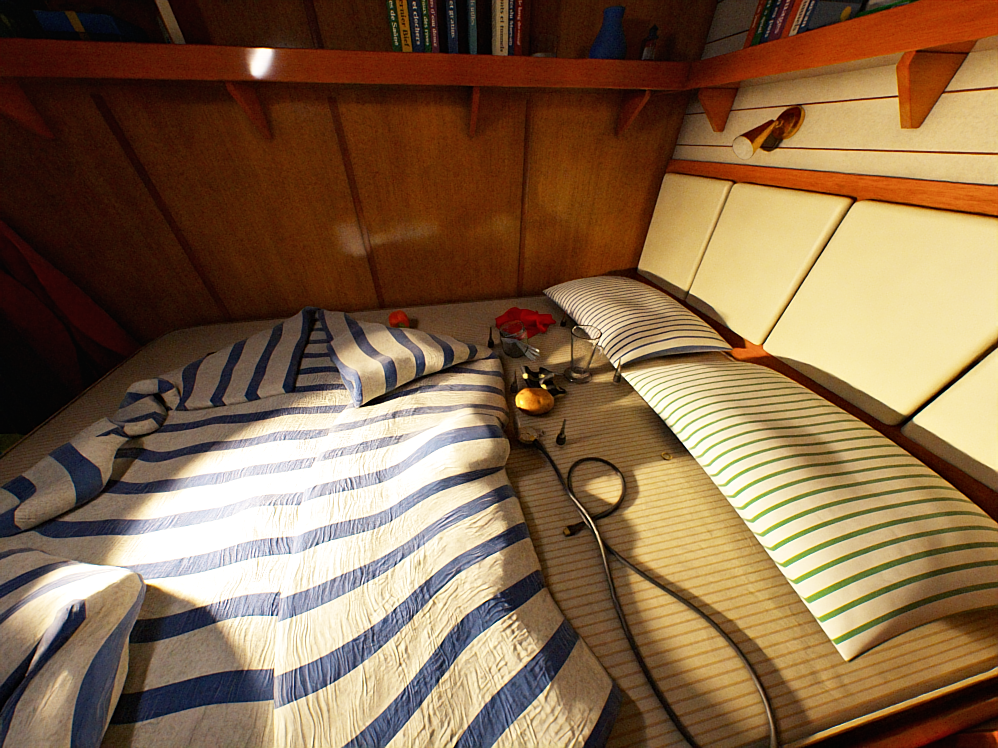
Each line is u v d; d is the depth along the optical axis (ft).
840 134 2.337
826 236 2.388
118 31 2.254
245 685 1.270
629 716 1.263
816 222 2.422
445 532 1.665
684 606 1.539
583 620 1.496
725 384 2.264
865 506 1.543
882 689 1.334
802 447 1.818
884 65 2.051
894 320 2.072
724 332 3.439
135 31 2.408
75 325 3.359
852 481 1.653
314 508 1.780
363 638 1.326
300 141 3.146
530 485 2.076
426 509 1.778
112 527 1.788
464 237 4.013
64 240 3.259
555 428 2.477
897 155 2.071
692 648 1.420
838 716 1.278
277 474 2.059
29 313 3.258
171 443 2.282
